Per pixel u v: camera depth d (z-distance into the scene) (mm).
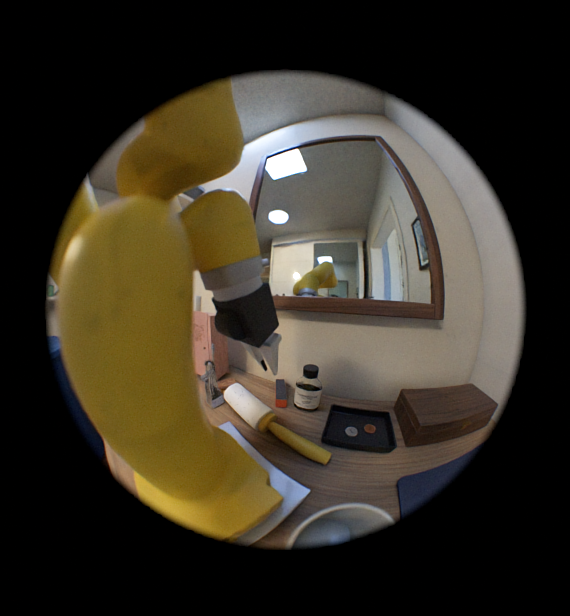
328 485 65
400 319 226
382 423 157
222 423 176
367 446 108
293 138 307
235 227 95
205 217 81
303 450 122
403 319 223
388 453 88
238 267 111
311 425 193
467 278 121
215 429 99
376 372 247
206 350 304
